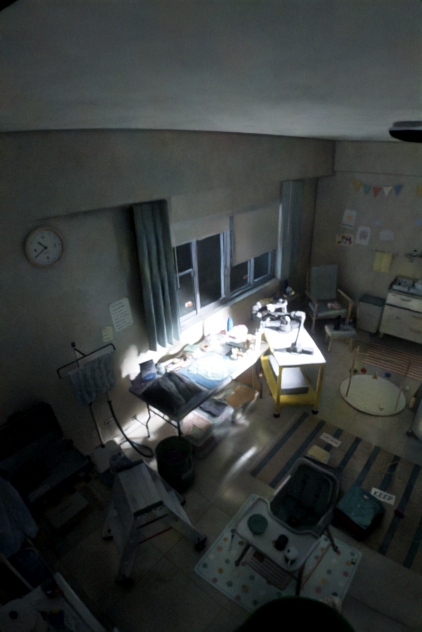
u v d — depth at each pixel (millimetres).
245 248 4361
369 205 5005
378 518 2517
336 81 889
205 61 694
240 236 4197
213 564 2345
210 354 3604
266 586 2186
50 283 2449
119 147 2243
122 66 693
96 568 2305
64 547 2442
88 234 2578
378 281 5376
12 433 2434
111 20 429
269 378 3910
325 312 5148
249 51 625
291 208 4651
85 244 2583
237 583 2213
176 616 2015
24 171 1816
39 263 2327
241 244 4264
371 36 501
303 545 1778
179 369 3367
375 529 2516
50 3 331
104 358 2522
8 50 477
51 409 2630
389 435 3431
